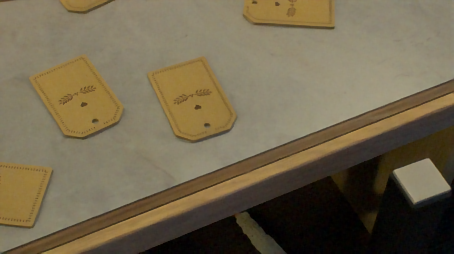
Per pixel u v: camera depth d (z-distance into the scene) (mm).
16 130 528
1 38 589
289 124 533
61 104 541
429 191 497
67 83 554
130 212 485
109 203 488
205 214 501
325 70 568
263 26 599
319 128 530
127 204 488
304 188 975
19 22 601
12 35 591
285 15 604
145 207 487
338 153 522
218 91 550
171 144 520
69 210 485
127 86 556
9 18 604
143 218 482
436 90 556
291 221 942
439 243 922
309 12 607
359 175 897
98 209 485
